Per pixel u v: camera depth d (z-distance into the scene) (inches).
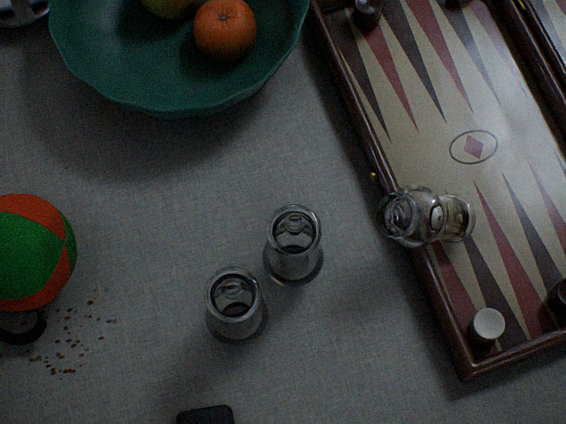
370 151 30.93
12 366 29.30
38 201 28.11
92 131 32.42
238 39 31.85
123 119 32.60
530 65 32.81
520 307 29.77
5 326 29.79
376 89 32.71
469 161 31.69
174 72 33.09
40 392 28.99
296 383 29.16
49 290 27.81
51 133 32.39
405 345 29.63
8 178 31.74
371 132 31.05
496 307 29.77
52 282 27.73
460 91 32.71
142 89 32.70
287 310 30.05
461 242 30.60
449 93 32.67
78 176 31.78
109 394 28.99
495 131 32.13
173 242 30.90
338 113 32.72
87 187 31.63
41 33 33.93
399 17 33.84
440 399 28.98
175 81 32.95
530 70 32.95
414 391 29.08
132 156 32.07
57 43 30.46
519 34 32.83
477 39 33.52
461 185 31.36
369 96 32.61
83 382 29.13
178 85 32.89
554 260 30.37
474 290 29.98
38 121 32.56
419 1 34.11
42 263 27.17
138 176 31.79
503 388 29.11
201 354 29.49
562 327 28.70
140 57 33.32
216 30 31.73
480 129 32.15
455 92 32.69
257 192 31.58
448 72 32.99
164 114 29.97
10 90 33.03
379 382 29.18
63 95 32.95
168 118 30.79
